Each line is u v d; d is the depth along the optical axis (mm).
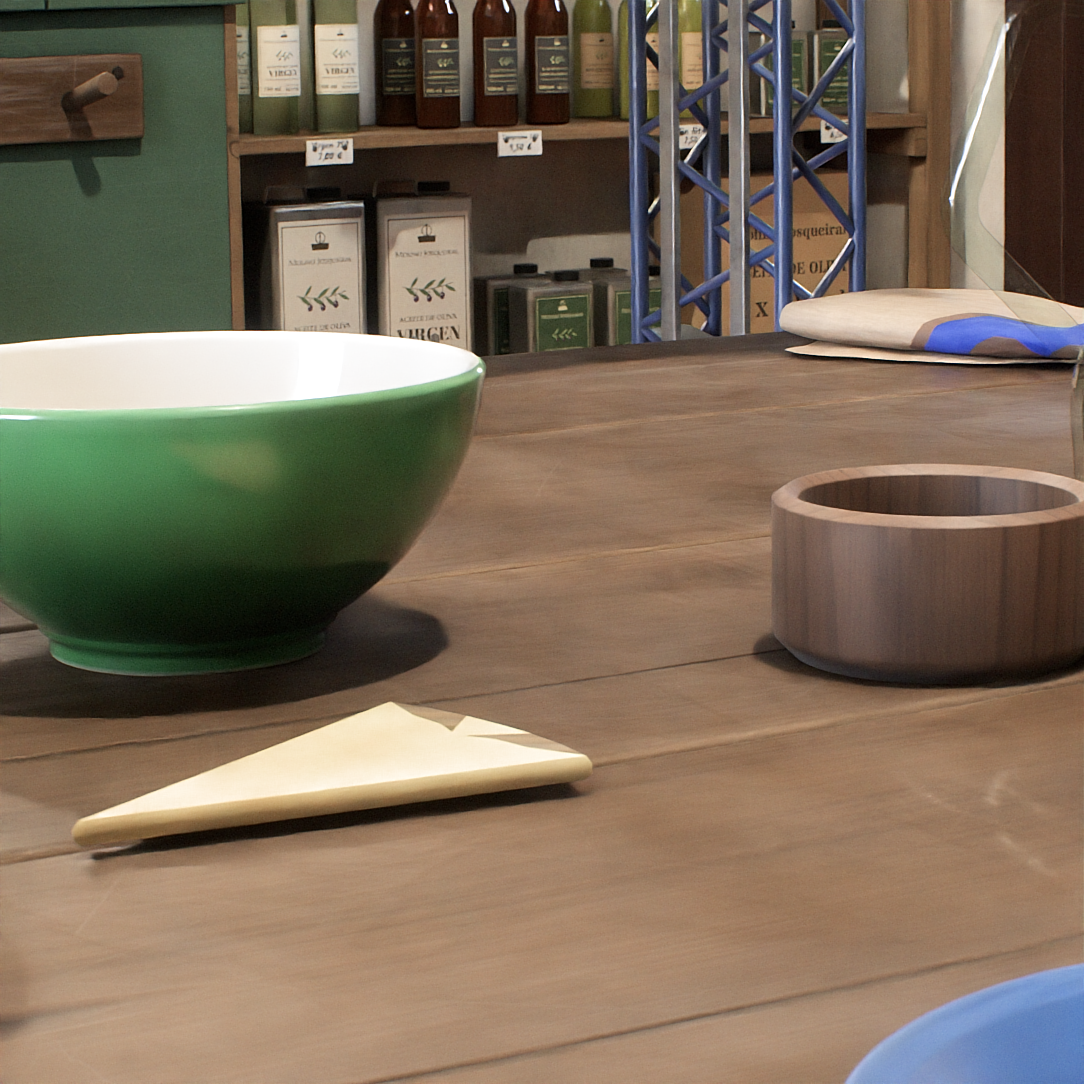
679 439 816
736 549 654
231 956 381
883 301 1007
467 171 4378
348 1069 340
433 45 4024
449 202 4074
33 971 375
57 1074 338
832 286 4443
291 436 505
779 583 542
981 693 519
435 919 395
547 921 394
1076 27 4154
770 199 4356
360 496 519
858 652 525
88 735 497
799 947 381
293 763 453
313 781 443
